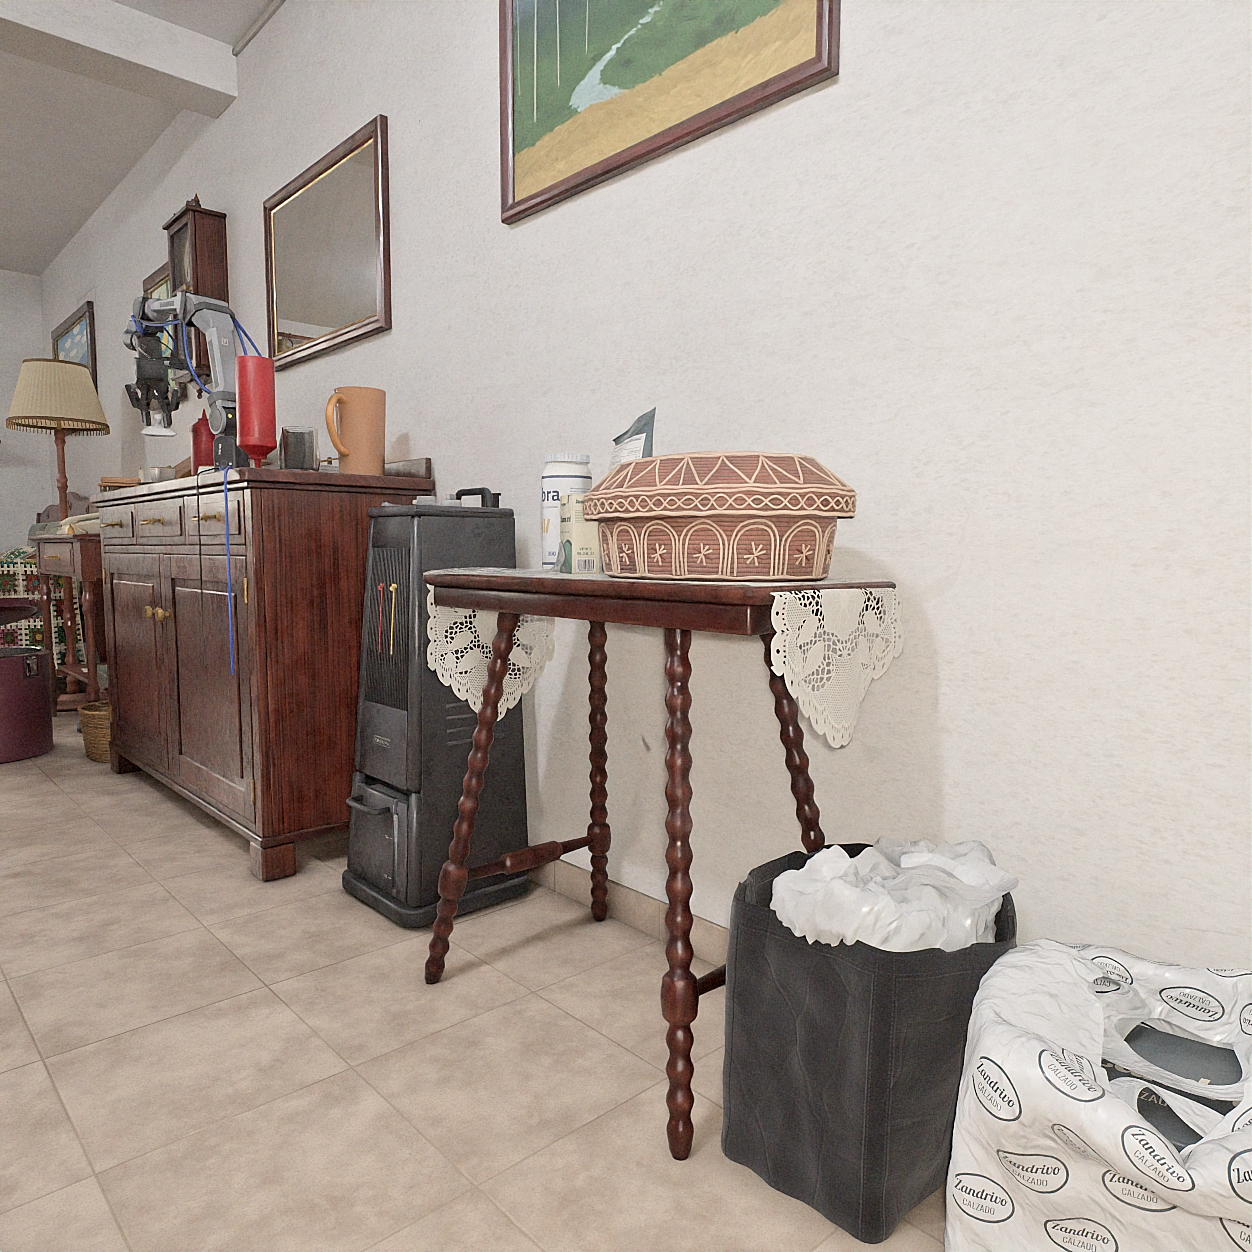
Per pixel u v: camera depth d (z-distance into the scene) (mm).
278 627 1839
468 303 1934
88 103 3163
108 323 4126
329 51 2342
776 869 1169
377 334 2242
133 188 3709
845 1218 908
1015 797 1108
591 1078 1174
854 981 906
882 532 1223
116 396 4099
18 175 3778
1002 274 1082
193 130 3137
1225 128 907
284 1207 943
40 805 2405
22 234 4491
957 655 1153
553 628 1650
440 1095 1137
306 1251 884
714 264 1416
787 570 1053
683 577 1078
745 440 1390
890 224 1187
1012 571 1094
